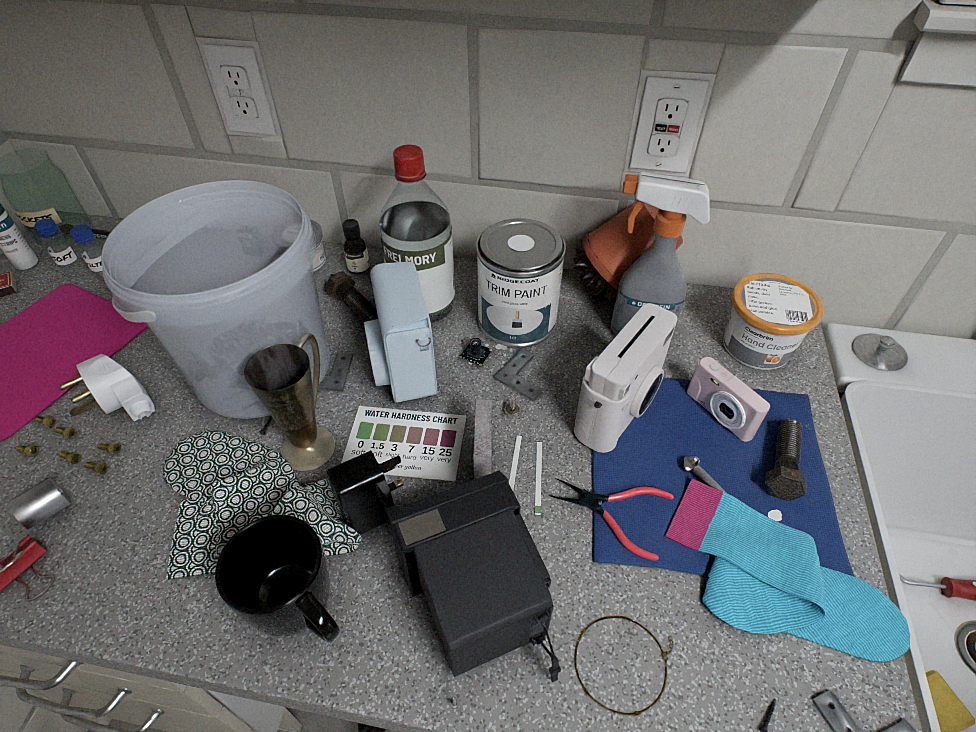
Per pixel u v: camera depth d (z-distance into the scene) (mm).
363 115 806
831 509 644
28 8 785
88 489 669
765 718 518
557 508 650
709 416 727
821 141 723
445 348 805
